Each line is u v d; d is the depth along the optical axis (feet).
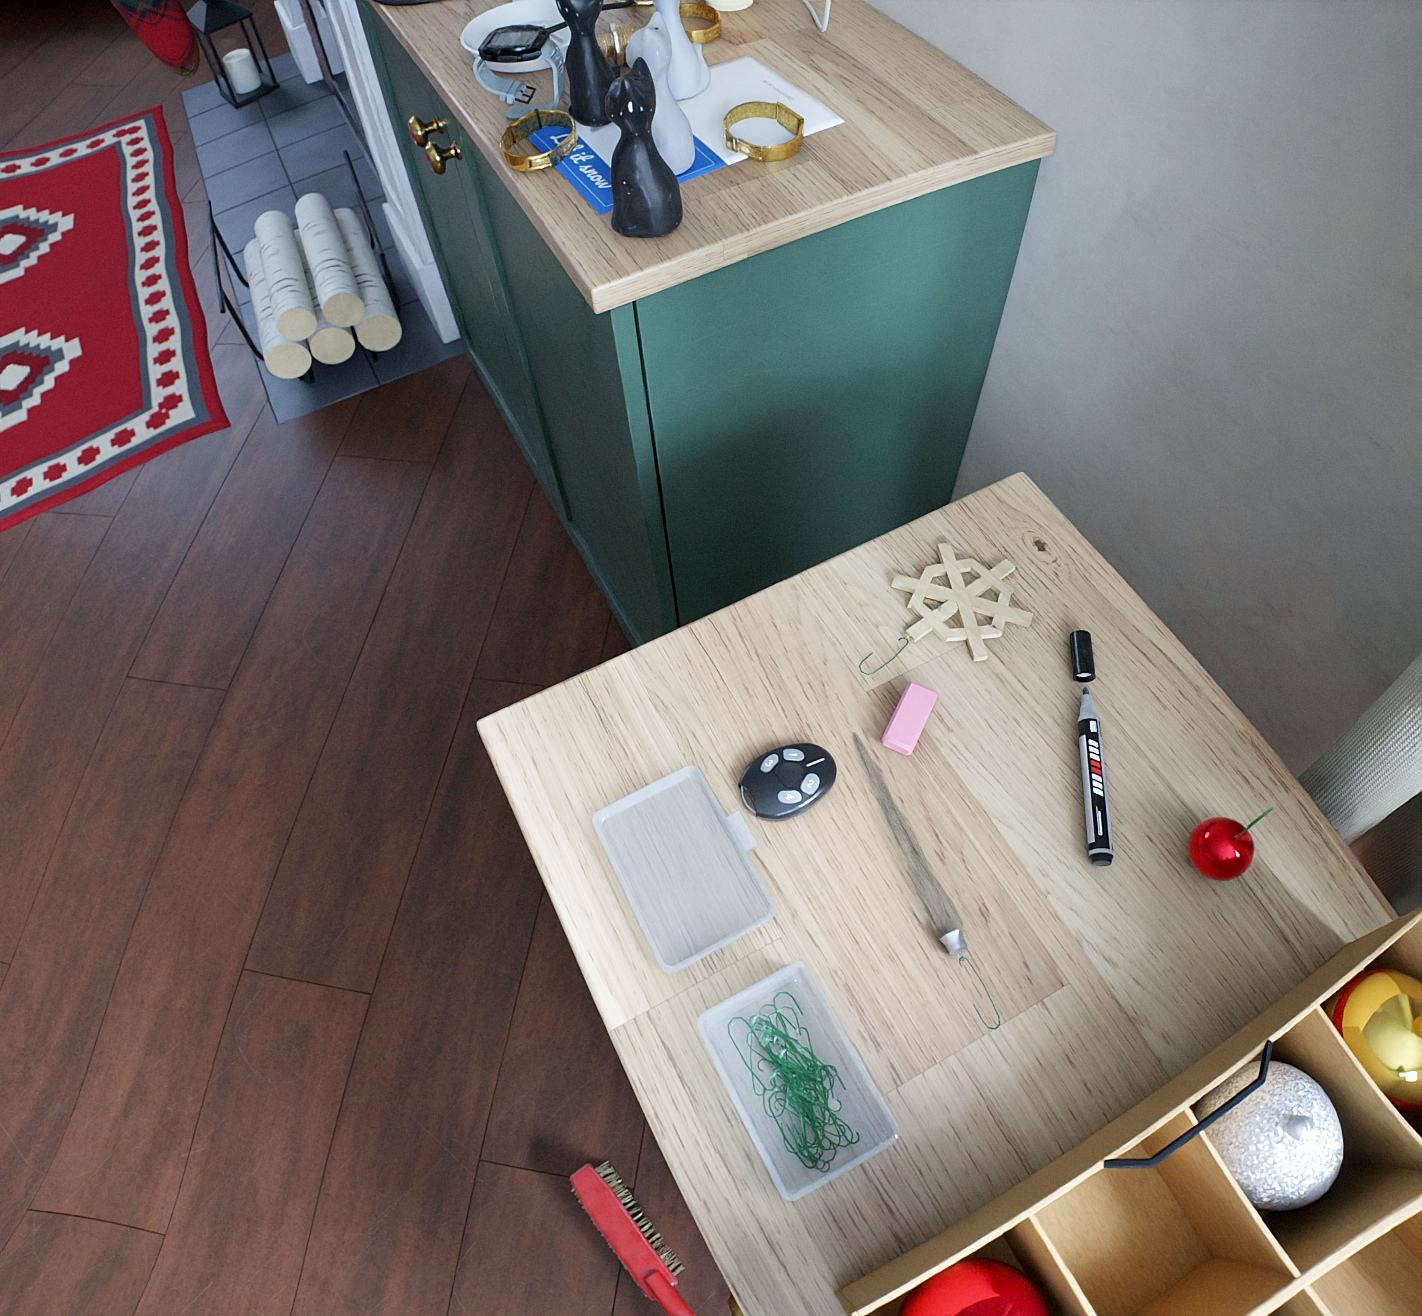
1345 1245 1.087
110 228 6.820
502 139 2.285
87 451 5.522
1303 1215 1.213
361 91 4.844
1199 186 1.986
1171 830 1.633
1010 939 1.553
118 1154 3.504
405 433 5.452
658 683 1.832
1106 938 1.545
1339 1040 1.210
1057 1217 1.321
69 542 5.176
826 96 2.410
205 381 5.758
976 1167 1.380
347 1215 3.397
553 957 3.883
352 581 4.922
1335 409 1.925
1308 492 2.104
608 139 2.338
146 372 5.852
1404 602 1.954
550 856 1.663
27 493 5.384
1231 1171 1.193
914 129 2.313
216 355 5.906
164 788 4.358
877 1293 1.112
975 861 1.623
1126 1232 1.299
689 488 2.812
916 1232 1.338
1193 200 2.024
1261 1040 1.213
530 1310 3.212
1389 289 1.662
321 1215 3.395
